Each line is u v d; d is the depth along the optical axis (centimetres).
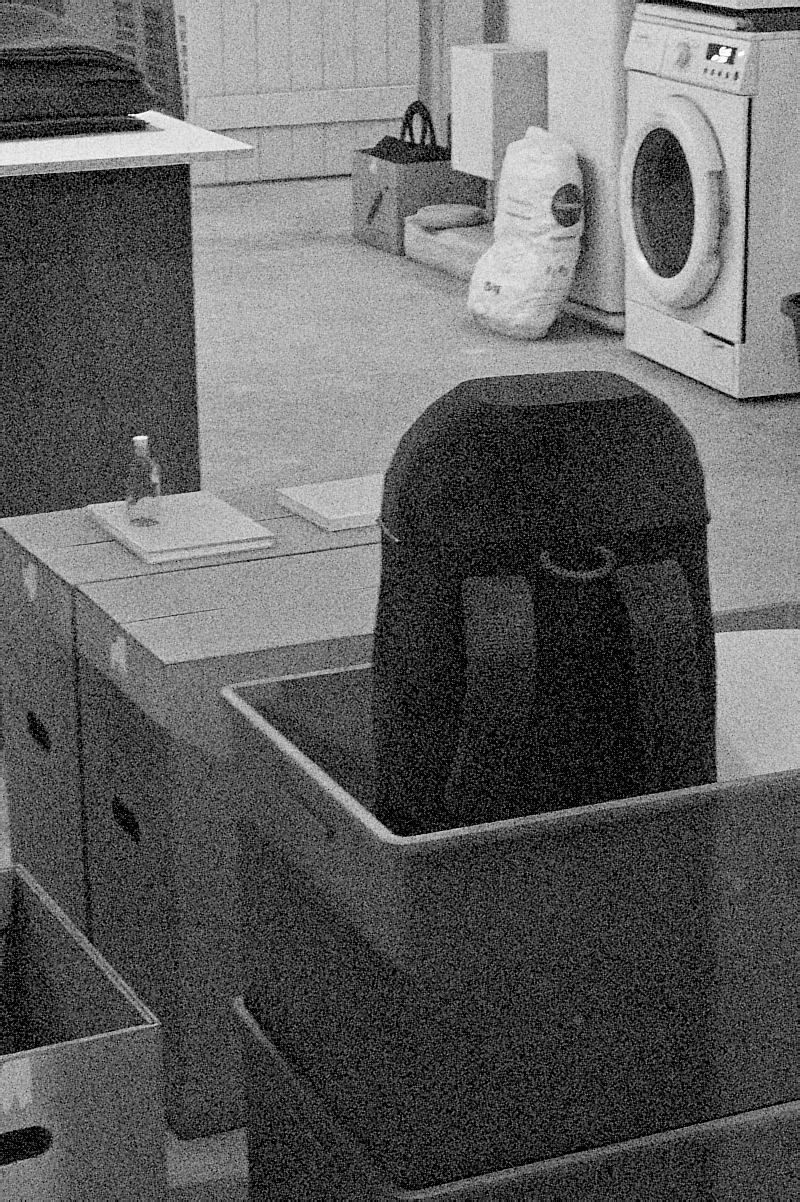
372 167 788.0
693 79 589.7
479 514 206.0
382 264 766.1
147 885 274.9
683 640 209.8
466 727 207.0
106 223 375.5
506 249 664.3
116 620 273.9
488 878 202.1
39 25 384.8
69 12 1203.7
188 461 391.8
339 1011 215.3
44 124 363.9
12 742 315.8
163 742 263.4
